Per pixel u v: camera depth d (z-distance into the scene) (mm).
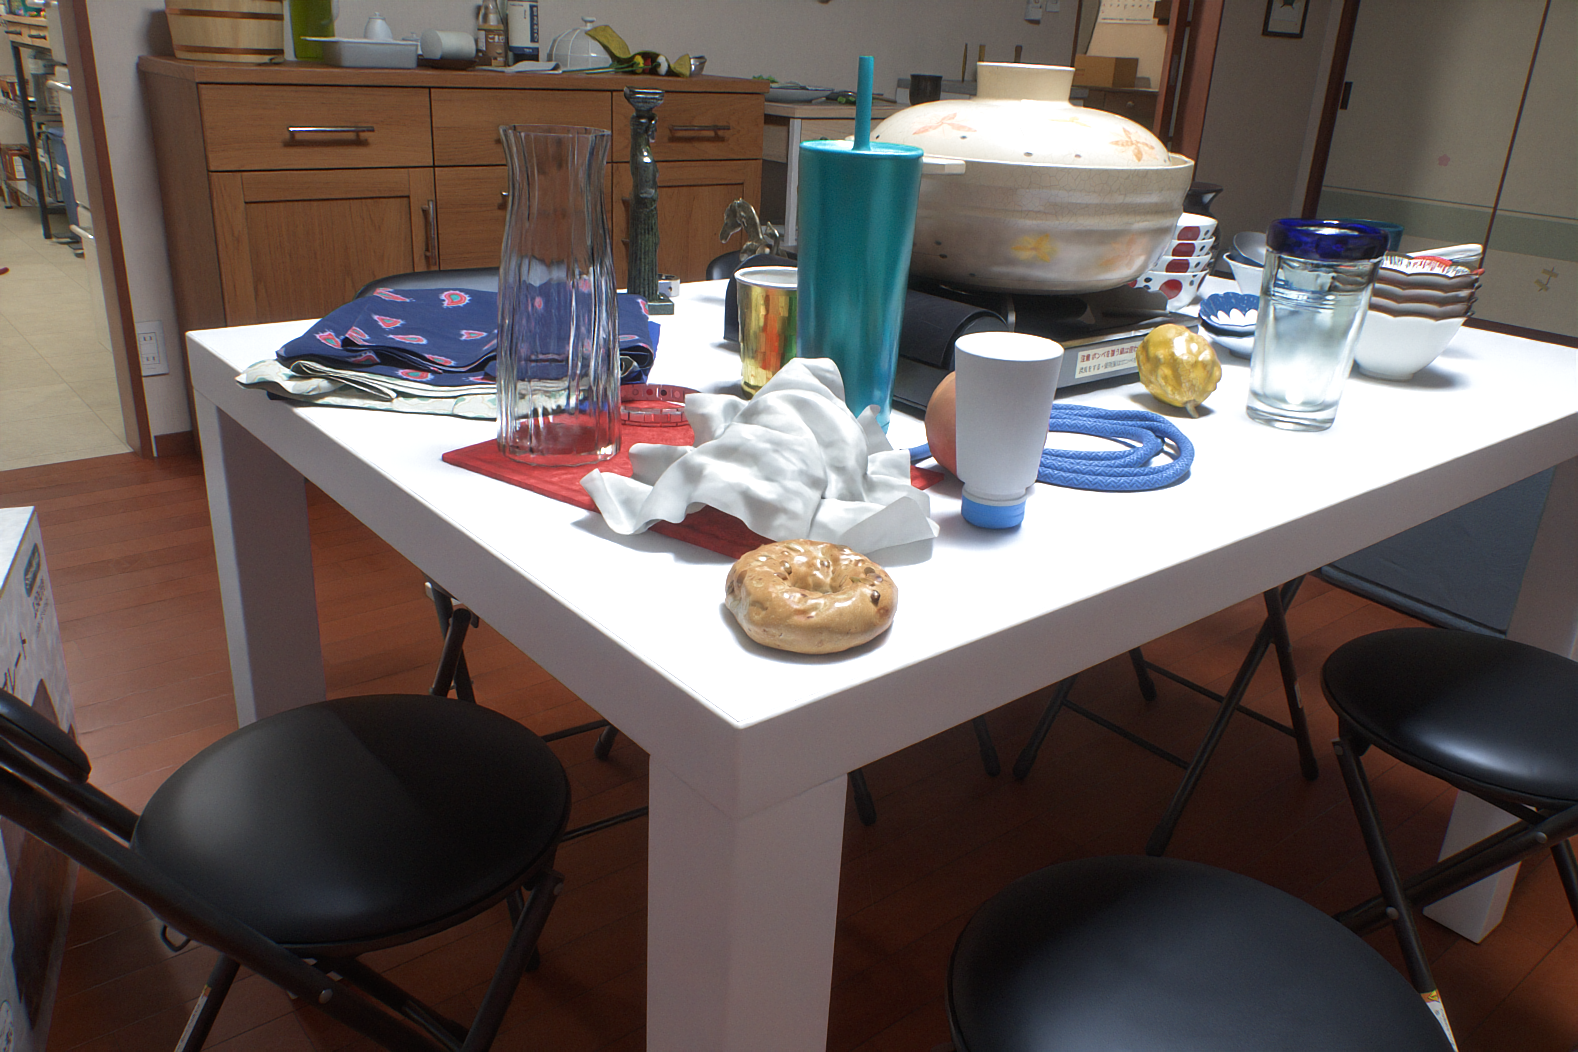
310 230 2476
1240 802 1724
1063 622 647
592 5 3129
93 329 3833
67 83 3081
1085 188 939
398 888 795
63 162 4962
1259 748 1862
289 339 1064
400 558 2345
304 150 2412
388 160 2523
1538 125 4778
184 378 2786
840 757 562
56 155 5037
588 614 599
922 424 927
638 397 930
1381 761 1846
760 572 587
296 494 1113
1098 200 948
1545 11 4683
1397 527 896
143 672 1898
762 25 3475
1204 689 1833
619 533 697
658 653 565
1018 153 950
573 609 606
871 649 580
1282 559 791
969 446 709
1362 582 2388
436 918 797
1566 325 4842
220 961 1013
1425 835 1673
